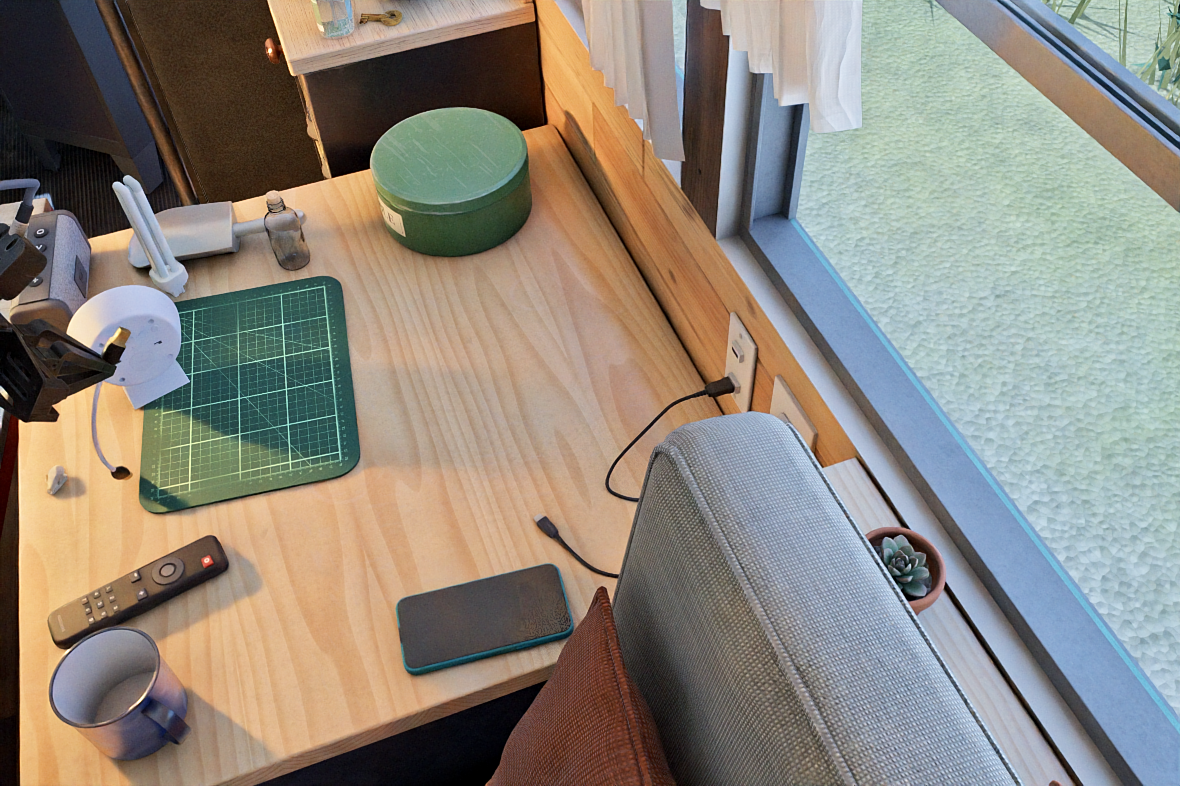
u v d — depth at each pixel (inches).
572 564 38.00
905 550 26.74
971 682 26.47
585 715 25.31
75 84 82.97
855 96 24.63
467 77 53.69
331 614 37.04
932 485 29.27
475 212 47.26
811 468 25.03
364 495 40.33
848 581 22.65
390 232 49.99
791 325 34.44
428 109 54.24
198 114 79.55
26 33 80.60
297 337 45.80
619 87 38.37
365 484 40.67
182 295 48.00
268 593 37.69
